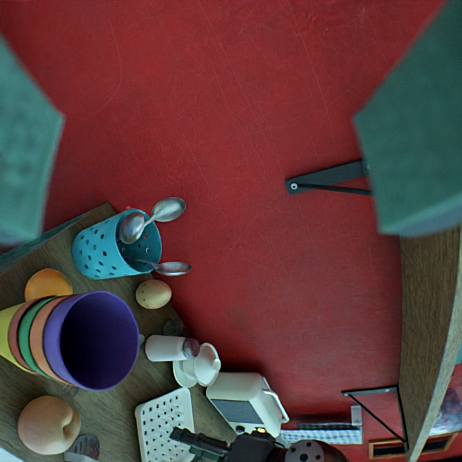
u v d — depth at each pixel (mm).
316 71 300
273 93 329
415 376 372
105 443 333
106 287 441
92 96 390
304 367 608
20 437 206
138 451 383
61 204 535
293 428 828
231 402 569
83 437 304
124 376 188
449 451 758
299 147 358
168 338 480
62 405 249
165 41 321
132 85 366
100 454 317
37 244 561
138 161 433
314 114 330
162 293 477
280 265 468
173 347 458
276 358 613
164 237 503
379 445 780
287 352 591
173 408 478
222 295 543
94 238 363
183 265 398
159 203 403
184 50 324
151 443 410
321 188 332
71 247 392
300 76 309
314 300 490
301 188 381
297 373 628
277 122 348
